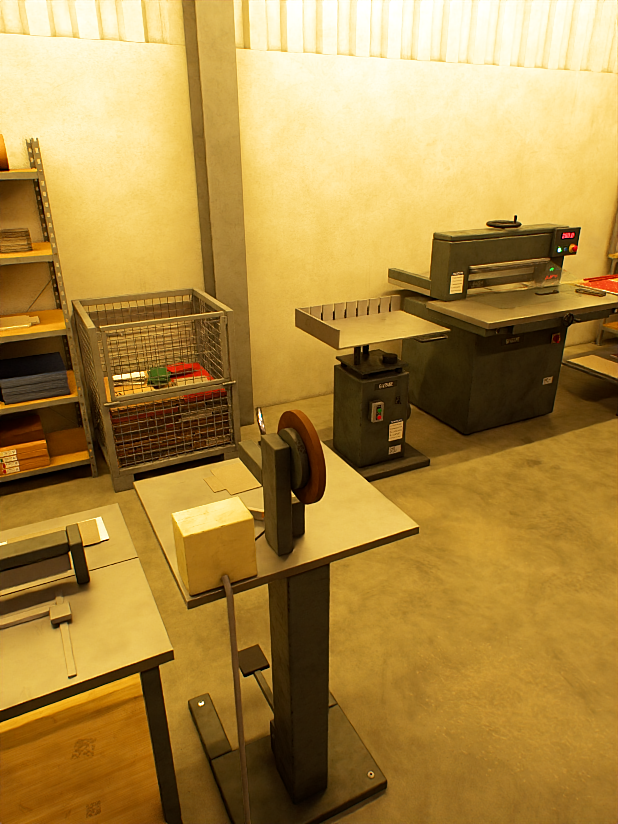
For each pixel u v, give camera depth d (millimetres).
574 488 3505
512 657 2349
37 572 1417
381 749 1994
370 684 2236
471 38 4292
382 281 4693
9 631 1305
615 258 5674
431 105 4322
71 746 1685
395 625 2511
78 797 1552
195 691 2212
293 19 3686
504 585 2735
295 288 4374
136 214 3695
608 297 3969
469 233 3795
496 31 4375
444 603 2630
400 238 4621
